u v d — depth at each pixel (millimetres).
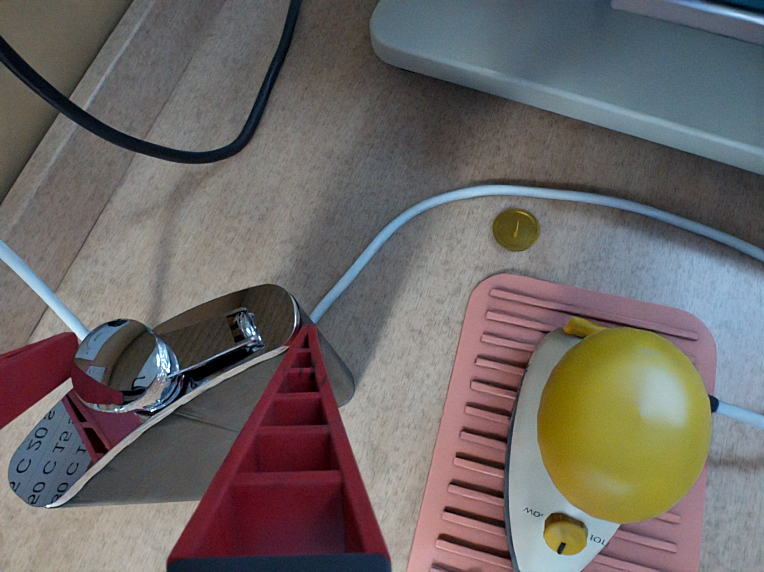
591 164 302
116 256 313
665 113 274
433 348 277
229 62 353
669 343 189
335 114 331
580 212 293
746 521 237
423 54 303
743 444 247
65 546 262
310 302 292
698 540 234
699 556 234
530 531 216
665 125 274
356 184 313
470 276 288
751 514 237
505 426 258
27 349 150
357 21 353
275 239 306
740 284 272
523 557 221
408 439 263
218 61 354
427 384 271
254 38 357
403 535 249
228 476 76
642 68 285
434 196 300
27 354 144
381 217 304
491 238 294
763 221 281
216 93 345
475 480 251
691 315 266
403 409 268
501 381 265
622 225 289
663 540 234
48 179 280
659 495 170
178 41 339
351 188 312
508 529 236
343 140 324
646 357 180
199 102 344
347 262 297
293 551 77
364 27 351
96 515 266
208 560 58
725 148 270
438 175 310
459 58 298
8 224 268
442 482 252
